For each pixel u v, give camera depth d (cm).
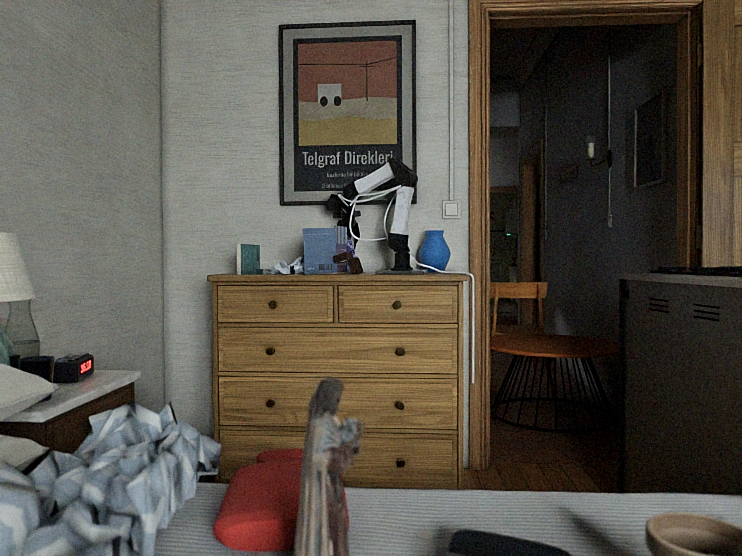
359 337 212.9
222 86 261.5
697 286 167.0
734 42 233.8
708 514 88.1
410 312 211.2
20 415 118.3
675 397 178.4
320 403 60.8
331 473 60.9
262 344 215.7
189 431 90.3
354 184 235.1
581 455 272.4
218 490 99.0
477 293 253.1
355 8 256.0
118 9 224.1
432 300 210.5
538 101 580.8
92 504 72.5
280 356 215.3
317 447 59.1
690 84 250.1
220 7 260.6
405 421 212.4
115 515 68.4
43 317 177.8
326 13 257.0
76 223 195.9
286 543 77.0
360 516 88.5
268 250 261.8
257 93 260.3
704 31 236.6
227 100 261.5
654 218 306.9
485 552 74.9
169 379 267.0
